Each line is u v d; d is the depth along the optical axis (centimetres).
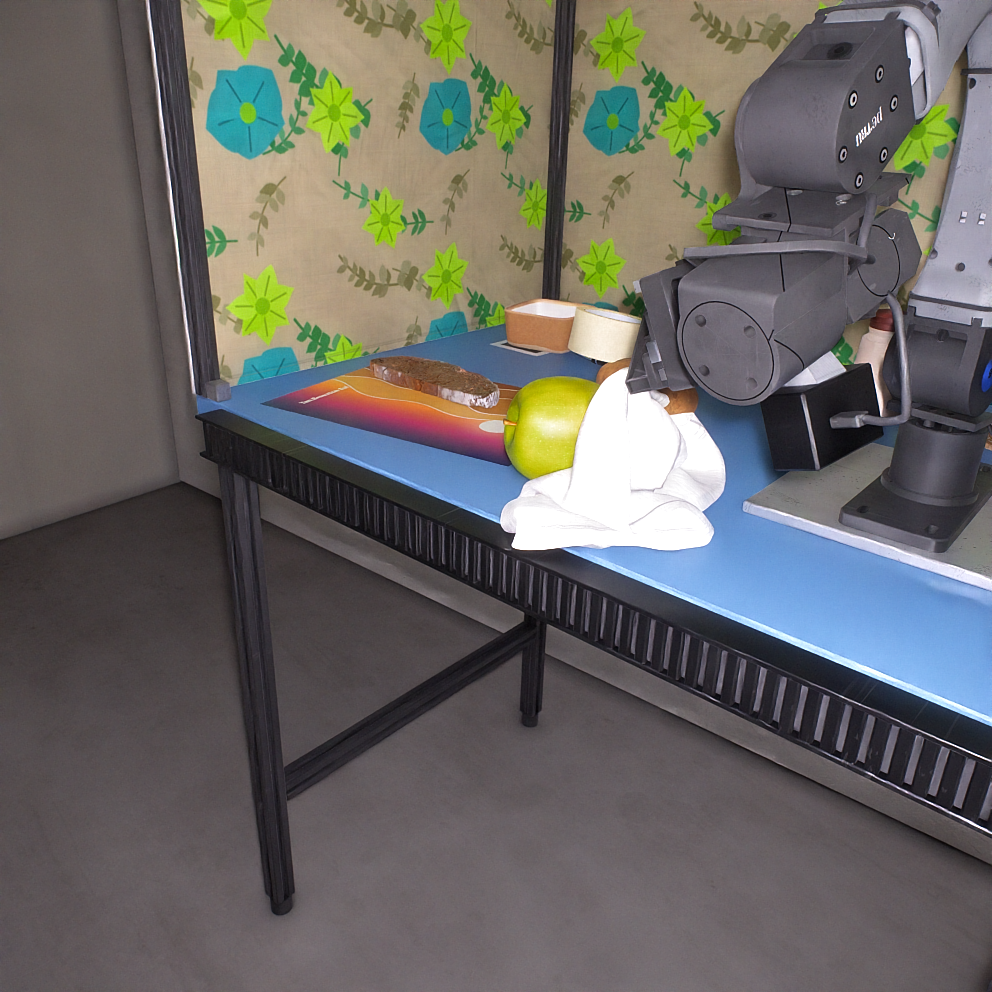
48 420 221.6
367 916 120.6
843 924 121.6
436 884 125.9
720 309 41.5
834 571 59.3
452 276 114.7
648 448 62.3
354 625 188.0
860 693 47.3
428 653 179.1
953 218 58.2
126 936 116.6
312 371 100.2
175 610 191.4
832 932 120.3
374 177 100.4
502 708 163.3
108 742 151.6
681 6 105.5
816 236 42.2
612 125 116.3
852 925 121.5
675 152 111.5
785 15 97.9
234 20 82.7
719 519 66.5
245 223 89.7
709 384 44.7
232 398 90.2
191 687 166.5
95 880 124.8
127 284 227.9
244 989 110.1
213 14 81.0
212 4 80.7
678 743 155.6
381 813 138.2
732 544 62.6
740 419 88.6
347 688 167.6
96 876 125.5
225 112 84.6
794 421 48.5
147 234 228.4
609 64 114.1
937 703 46.7
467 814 138.5
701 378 44.9
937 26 40.4
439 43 102.0
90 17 203.1
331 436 80.7
